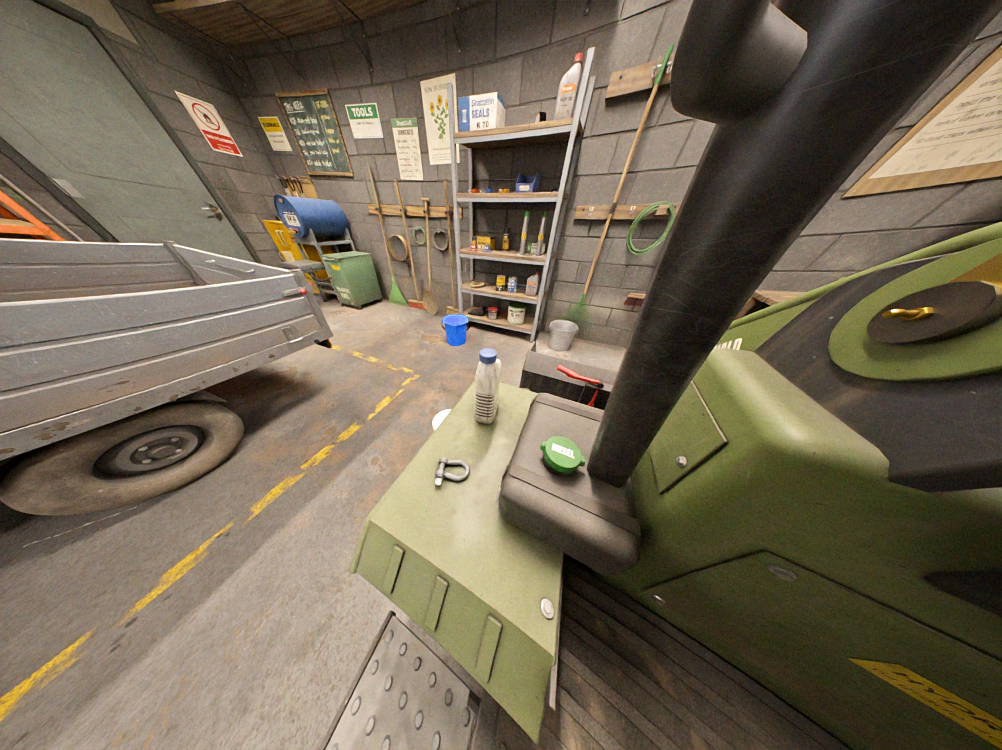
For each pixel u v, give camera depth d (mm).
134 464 1002
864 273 258
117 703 712
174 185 2477
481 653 333
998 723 262
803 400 234
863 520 207
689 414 316
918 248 1456
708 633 410
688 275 169
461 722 466
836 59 114
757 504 237
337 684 692
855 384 213
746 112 109
